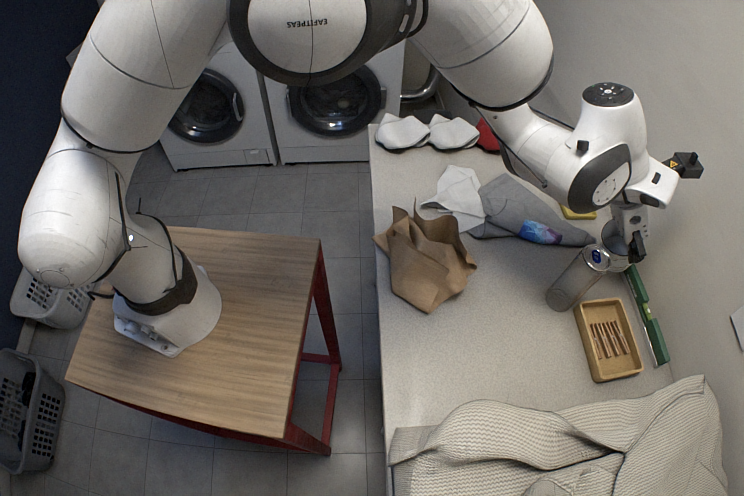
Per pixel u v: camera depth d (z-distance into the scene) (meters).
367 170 2.145
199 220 1.907
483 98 0.306
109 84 0.220
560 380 0.563
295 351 0.574
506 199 0.799
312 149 2.041
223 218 1.917
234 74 1.602
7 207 1.293
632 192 0.438
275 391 0.534
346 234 1.863
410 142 0.887
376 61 1.596
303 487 1.167
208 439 1.252
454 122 0.911
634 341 0.569
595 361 0.554
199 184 2.073
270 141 1.972
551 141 0.428
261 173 2.126
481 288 0.673
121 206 0.338
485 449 0.369
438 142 0.875
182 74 0.247
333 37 0.183
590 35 0.772
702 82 0.447
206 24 0.222
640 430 0.379
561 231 0.740
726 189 0.432
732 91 0.378
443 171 0.860
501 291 0.669
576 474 0.350
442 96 2.453
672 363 0.558
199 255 0.681
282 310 0.617
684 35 0.458
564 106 0.961
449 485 0.377
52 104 1.567
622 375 0.532
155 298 0.464
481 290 0.671
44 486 0.988
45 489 0.981
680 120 0.527
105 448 1.170
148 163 2.200
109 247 0.314
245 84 1.656
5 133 1.222
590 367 0.567
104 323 0.584
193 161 2.053
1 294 1.233
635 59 0.624
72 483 1.040
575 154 0.392
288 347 0.578
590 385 0.554
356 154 2.088
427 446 0.383
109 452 1.163
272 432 0.495
